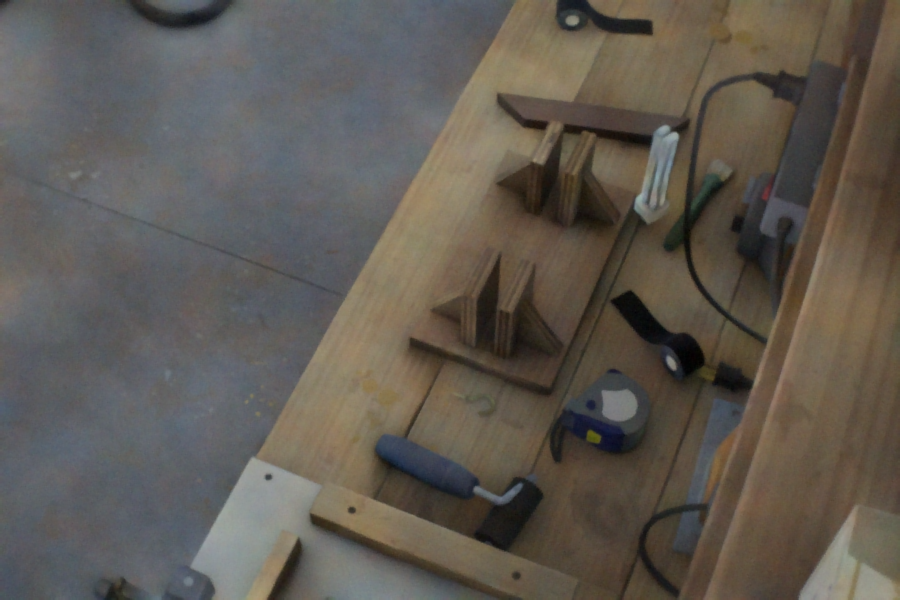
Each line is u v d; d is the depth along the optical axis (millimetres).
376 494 1350
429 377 1428
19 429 2402
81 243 2646
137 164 2763
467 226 1520
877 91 685
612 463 1368
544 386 1401
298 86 2885
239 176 2741
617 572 1298
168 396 2444
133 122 2832
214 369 2477
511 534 1292
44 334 2522
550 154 1460
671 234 1512
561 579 1245
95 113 2849
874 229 631
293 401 1411
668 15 1745
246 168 2753
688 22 1738
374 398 1413
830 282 613
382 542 1269
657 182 1465
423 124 2819
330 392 1417
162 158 2772
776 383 927
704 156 1603
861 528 446
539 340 1409
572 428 1375
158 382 2461
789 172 1072
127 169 2756
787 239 1093
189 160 2767
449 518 1334
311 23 2999
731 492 879
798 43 1719
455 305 1423
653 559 1306
